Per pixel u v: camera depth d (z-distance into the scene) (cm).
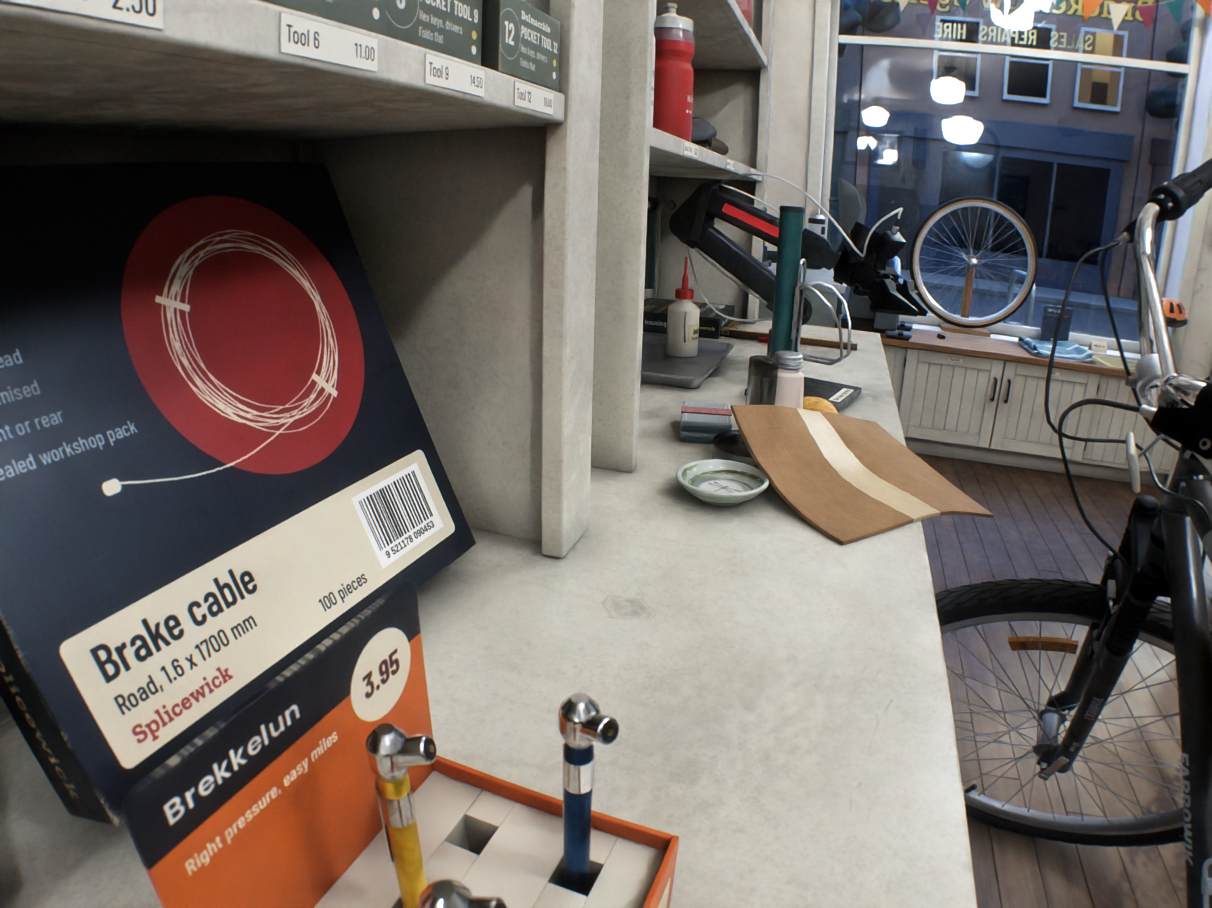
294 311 46.7
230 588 37.1
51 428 30.3
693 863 31.5
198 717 33.0
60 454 30.4
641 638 50.3
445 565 53.5
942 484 81.3
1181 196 68.1
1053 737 97.6
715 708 42.9
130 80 24.5
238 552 38.2
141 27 18.0
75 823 30.1
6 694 28.9
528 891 24.8
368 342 52.6
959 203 329.9
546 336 55.5
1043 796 128.2
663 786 36.6
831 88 342.8
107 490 32.2
